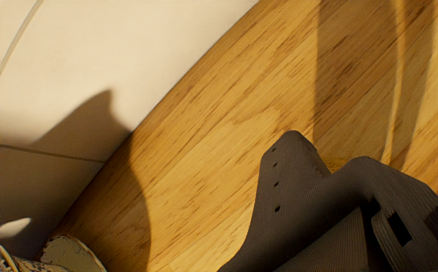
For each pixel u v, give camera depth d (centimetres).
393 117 11.8
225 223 14.8
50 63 11.3
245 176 14.8
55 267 15.9
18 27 9.0
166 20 13.5
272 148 8.7
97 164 19.0
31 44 10.0
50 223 20.8
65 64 11.9
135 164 18.3
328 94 13.4
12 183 14.9
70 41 11.2
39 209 18.6
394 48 12.1
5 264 12.4
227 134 15.6
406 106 11.5
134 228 17.6
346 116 12.9
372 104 12.3
